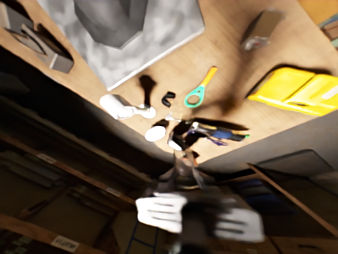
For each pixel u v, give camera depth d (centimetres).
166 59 23.7
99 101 34.4
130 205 88.6
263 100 21.3
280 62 20.0
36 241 47.1
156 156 144.2
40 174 75.9
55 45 26.4
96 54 25.2
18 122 100.0
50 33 25.9
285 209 78.4
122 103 16.5
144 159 154.2
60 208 84.8
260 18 15.9
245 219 8.6
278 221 97.7
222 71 22.8
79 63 28.6
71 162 119.5
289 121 25.5
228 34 19.4
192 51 21.9
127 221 105.6
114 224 97.4
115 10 17.5
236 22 18.4
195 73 24.1
